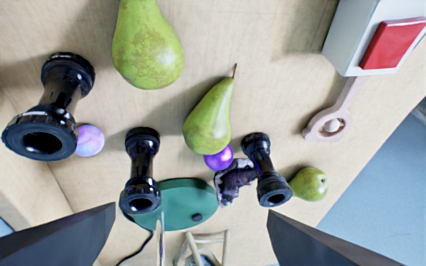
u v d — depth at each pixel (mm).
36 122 178
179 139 354
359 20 229
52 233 84
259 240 667
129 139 316
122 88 282
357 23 232
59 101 208
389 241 974
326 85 334
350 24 241
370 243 957
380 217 1040
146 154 306
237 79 301
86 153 289
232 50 274
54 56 236
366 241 960
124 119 312
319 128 393
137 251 573
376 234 985
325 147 431
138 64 204
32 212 302
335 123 361
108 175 379
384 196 1116
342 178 516
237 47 273
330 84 334
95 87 275
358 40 233
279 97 334
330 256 87
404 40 232
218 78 295
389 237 985
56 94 212
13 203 273
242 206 523
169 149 364
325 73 320
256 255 743
